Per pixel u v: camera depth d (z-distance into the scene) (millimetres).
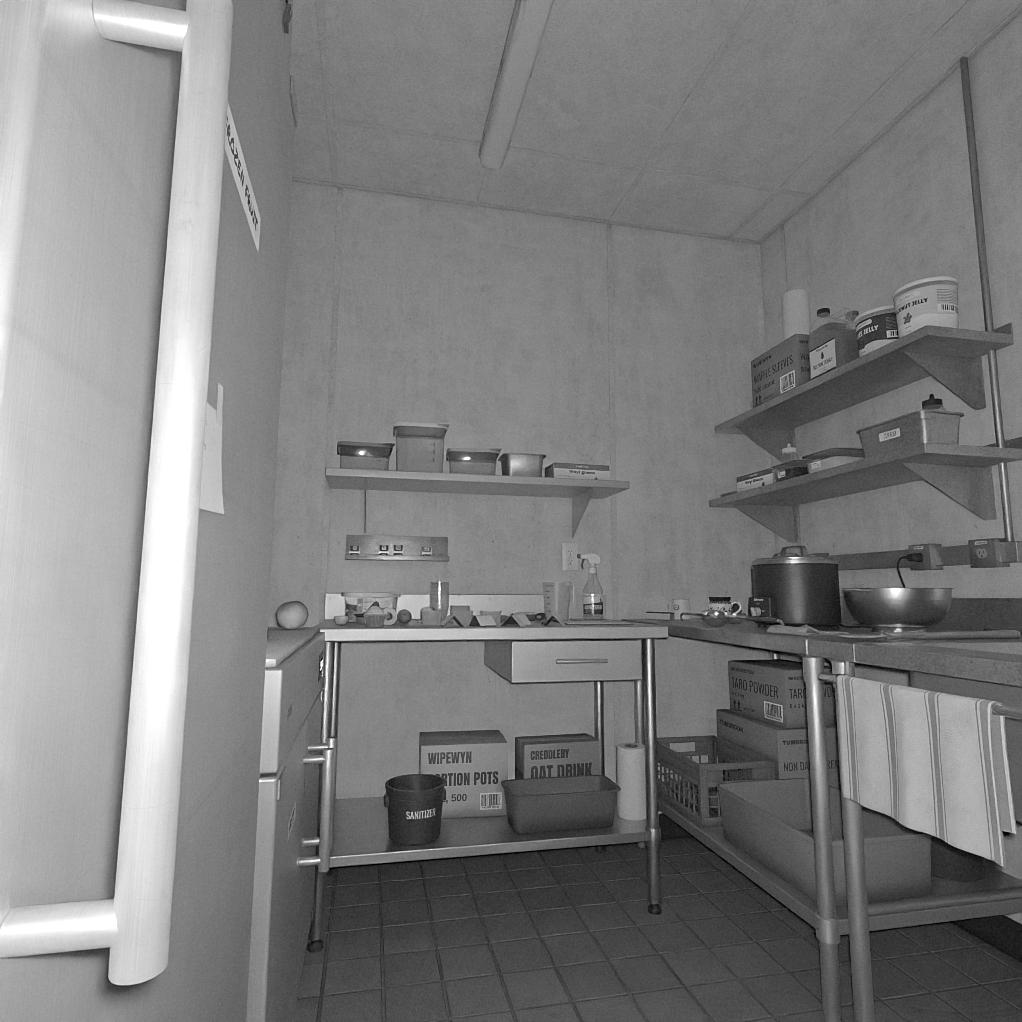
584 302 2853
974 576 1939
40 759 281
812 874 1599
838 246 2565
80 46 296
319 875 1813
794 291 2527
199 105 308
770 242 3015
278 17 817
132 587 383
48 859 291
